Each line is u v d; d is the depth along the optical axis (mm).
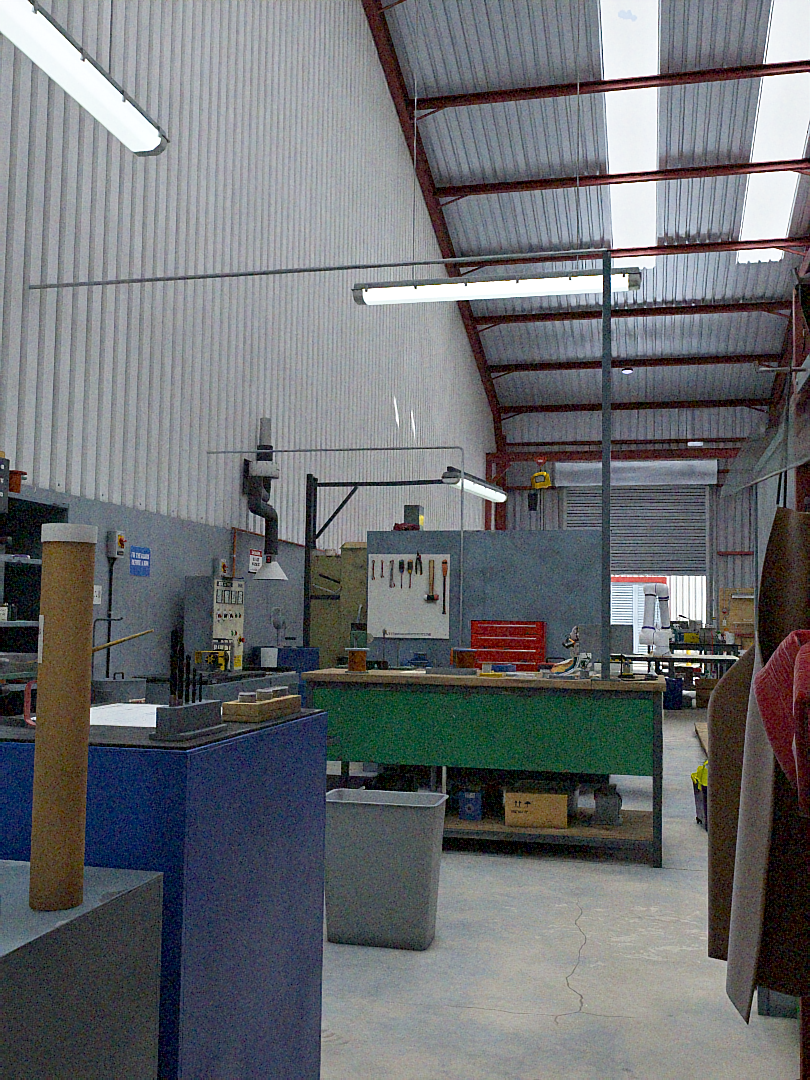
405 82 14507
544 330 20625
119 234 6975
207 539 8255
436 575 7831
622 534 23464
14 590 5432
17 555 5184
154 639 7368
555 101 14694
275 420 9850
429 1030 2942
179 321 7831
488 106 14832
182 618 7811
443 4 13196
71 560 1321
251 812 1796
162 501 7556
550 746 5088
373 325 13385
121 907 1373
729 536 23004
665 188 16274
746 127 14869
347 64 12235
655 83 13982
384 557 7933
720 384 22236
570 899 4350
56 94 6201
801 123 14709
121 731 1738
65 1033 1241
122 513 6919
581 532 7625
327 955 3579
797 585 1893
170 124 7715
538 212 17045
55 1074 1220
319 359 11171
